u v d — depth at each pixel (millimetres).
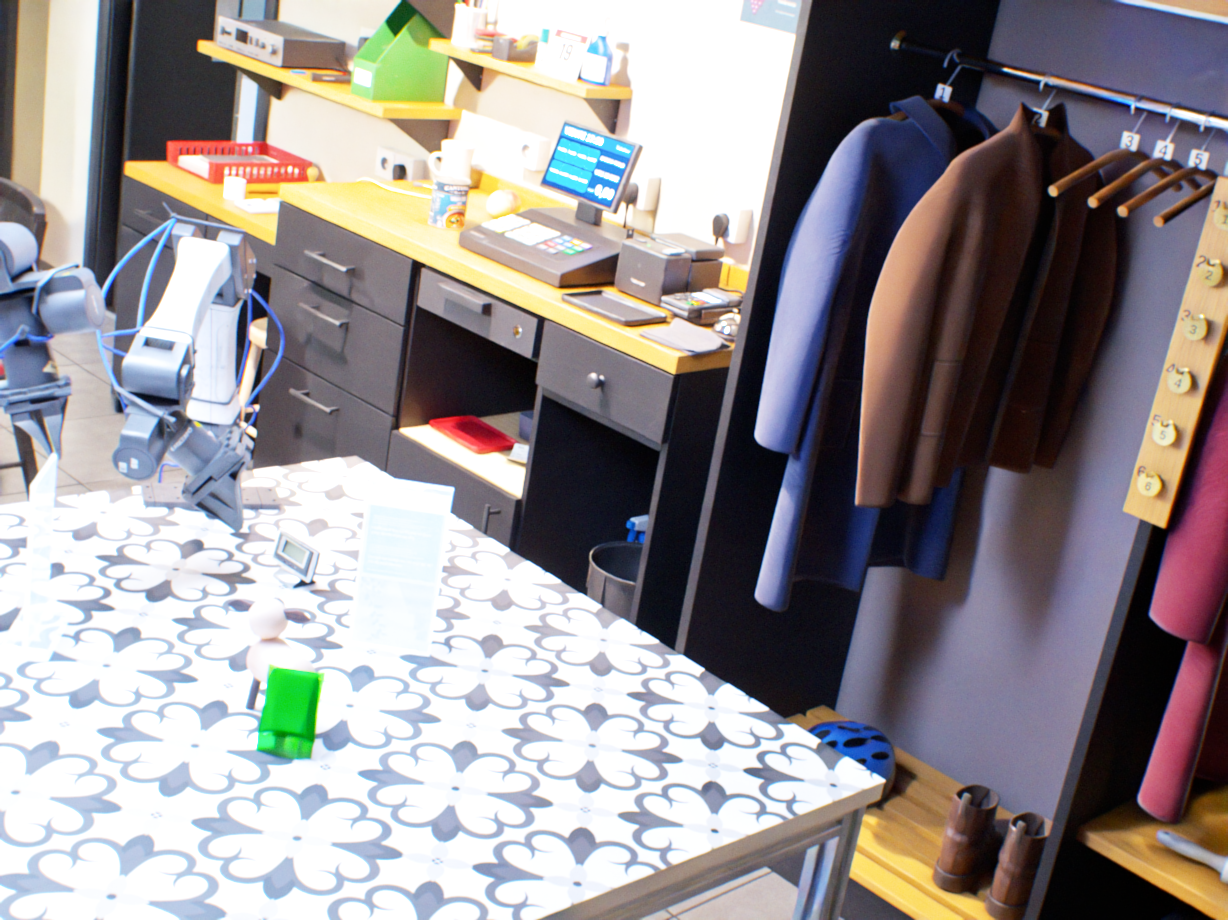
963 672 3689
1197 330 2560
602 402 3558
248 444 2240
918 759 3805
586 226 3974
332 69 4909
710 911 3274
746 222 3957
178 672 2045
